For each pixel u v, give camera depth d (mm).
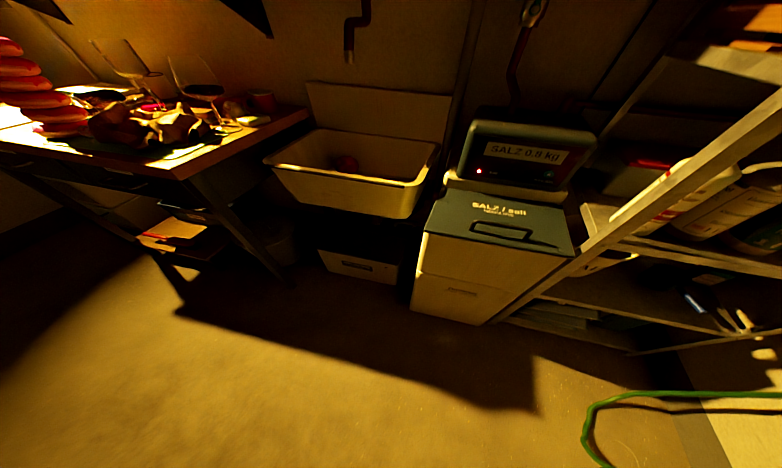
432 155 780
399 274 1209
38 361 932
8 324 1031
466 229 578
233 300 1151
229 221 727
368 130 884
